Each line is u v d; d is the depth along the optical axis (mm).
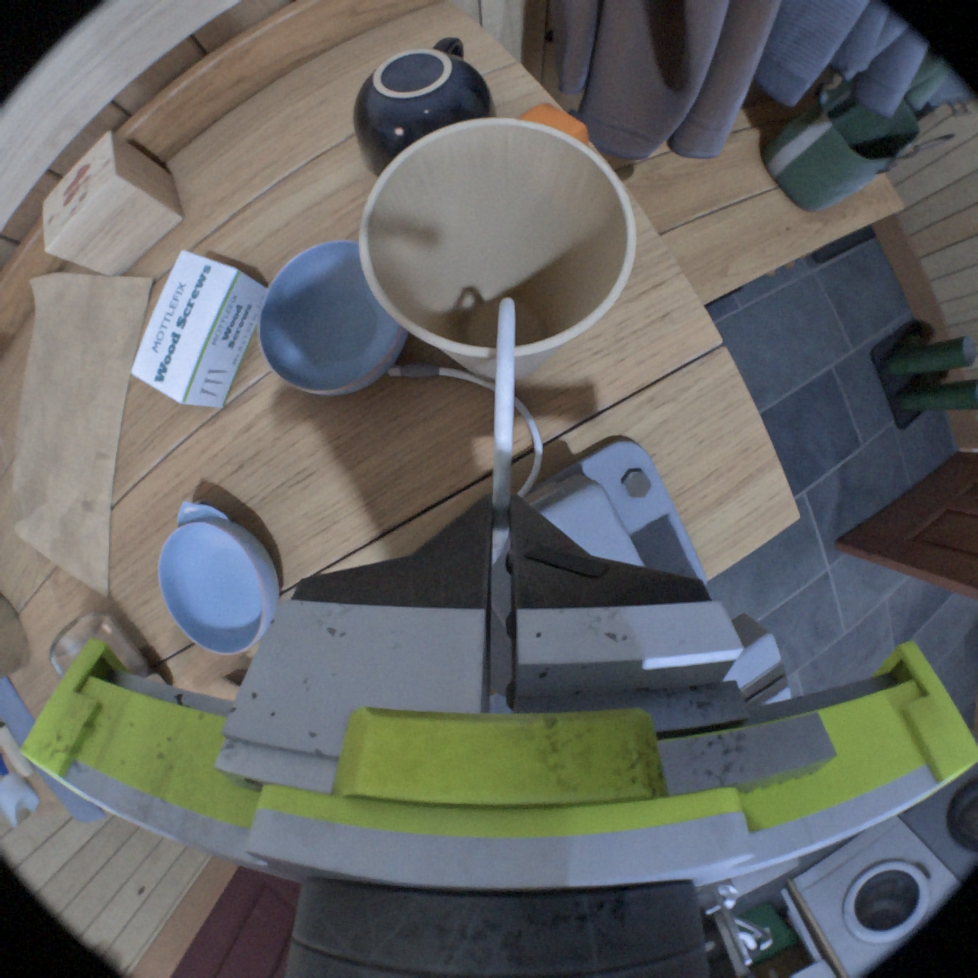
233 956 734
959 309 854
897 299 1074
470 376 268
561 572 82
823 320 1101
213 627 278
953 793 1019
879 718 52
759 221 659
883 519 1082
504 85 252
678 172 657
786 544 1170
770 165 619
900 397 1071
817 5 176
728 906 236
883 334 1091
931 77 234
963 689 1195
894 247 996
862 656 1195
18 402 290
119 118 201
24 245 215
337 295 264
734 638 61
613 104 301
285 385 279
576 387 273
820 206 612
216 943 727
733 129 639
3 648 276
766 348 1120
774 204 653
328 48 248
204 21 154
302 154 262
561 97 491
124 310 276
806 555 1171
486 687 76
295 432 282
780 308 1106
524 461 278
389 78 196
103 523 293
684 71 234
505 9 295
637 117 314
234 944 779
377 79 193
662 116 299
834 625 1188
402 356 275
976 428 971
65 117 145
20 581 309
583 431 275
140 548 295
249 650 298
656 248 262
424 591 76
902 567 844
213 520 253
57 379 285
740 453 272
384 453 281
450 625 67
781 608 1188
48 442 291
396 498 283
